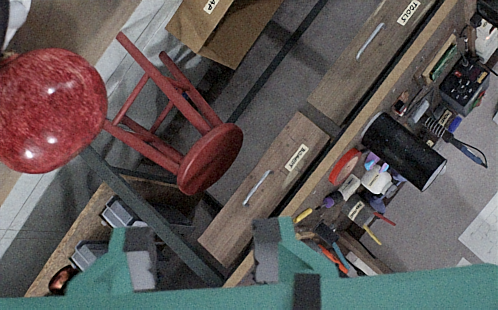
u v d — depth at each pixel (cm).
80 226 180.2
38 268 233.9
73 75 39.2
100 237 194.2
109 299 17.6
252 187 157.7
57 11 43.1
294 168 154.3
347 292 17.4
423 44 141.7
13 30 36.2
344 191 166.5
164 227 167.9
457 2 140.7
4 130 37.9
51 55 39.3
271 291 17.6
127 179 183.9
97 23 47.3
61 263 185.4
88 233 186.6
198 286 238.4
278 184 155.3
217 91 245.4
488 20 153.2
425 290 17.2
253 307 17.1
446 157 210.1
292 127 155.7
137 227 22.2
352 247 197.7
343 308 16.8
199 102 193.0
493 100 206.1
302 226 161.8
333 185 160.8
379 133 146.4
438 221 208.5
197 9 193.1
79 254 184.6
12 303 17.5
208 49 219.9
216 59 208.5
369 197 194.1
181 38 194.9
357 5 228.4
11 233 205.1
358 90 150.6
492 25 164.9
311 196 151.1
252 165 236.3
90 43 48.2
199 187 184.6
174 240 166.3
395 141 144.8
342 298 17.2
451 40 150.2
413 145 143.7
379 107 146.3
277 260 21.5
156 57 205.4
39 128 37.9
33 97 37.5
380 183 178.5
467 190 206.1
